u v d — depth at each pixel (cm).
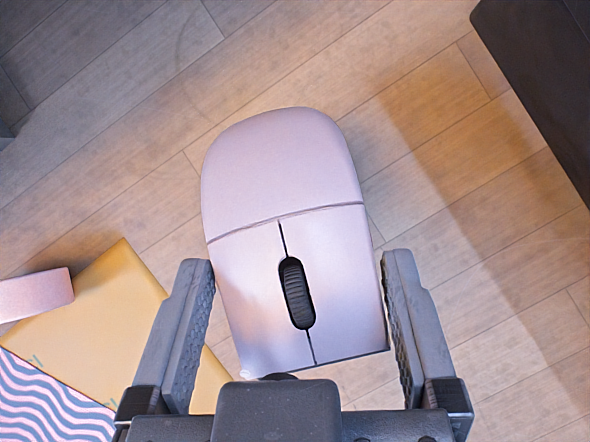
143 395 11.6
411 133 26.8
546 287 27.0
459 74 26.0
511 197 26.6
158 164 29.2
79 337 31.7
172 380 12.1
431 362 11.8
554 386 27.8
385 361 29.1
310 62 27.0
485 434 28.9
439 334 12.6
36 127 29.9
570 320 27.1
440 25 25.7
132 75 28.5
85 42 28.6
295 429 8.1
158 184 29.4
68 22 28.6
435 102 26.4
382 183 27.4
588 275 26.6
